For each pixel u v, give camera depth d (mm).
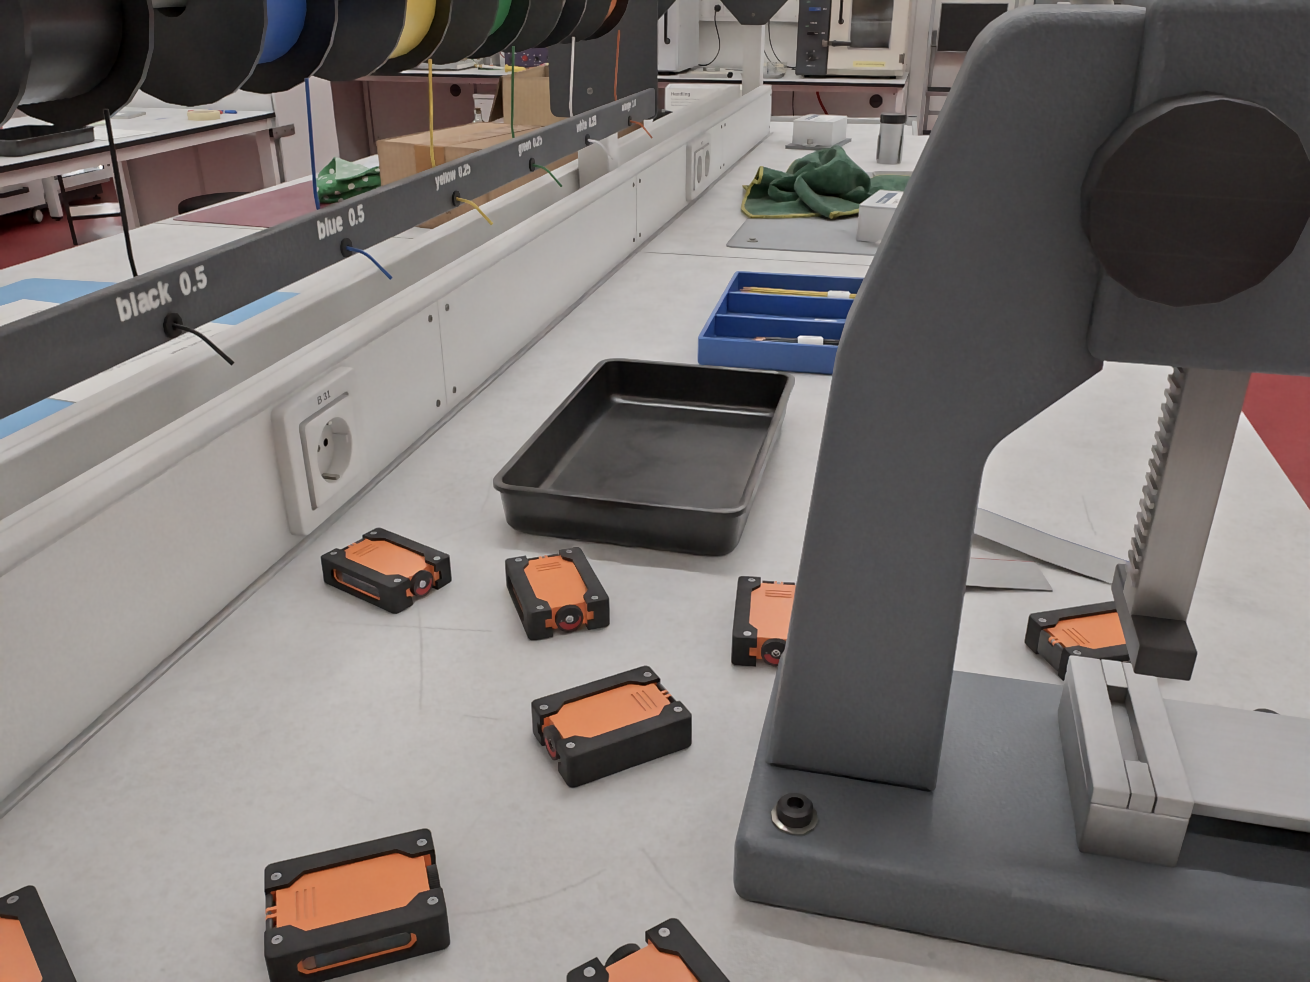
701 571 603
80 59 422
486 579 595
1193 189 262
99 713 480
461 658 526
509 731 475
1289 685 506
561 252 1033
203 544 538
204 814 427
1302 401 3336
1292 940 337
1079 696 402
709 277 1199
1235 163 257
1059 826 380
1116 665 420
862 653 375
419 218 667
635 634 545
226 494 552
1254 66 265
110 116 454
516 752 462
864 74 5349
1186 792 354
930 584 357
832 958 365
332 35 569
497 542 634
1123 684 408
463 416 817
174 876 398
